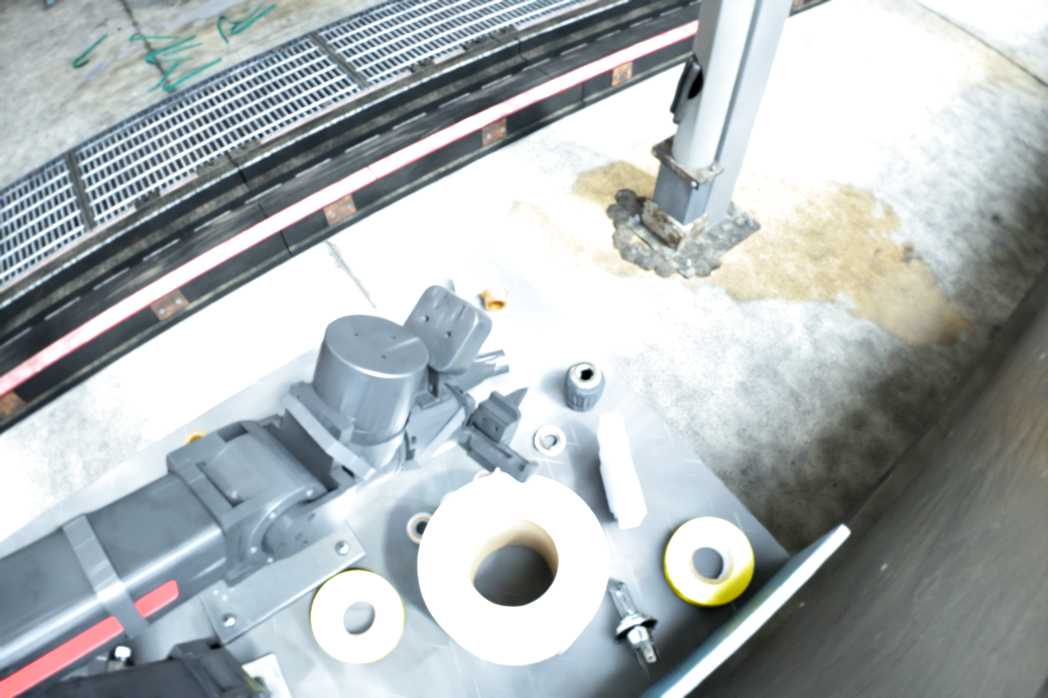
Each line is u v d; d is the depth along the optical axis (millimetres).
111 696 327
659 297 1887
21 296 1833
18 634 212
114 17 3068
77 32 3016
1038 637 330
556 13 2826
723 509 628
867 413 1652
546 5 2875
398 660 552
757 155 2242
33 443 1631
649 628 555
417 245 2017
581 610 480
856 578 1015
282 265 1984
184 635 558
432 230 2051
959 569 591
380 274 1954
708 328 1822
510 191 2143
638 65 2431
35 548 246
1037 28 2990
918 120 2393
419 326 419
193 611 572
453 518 525
